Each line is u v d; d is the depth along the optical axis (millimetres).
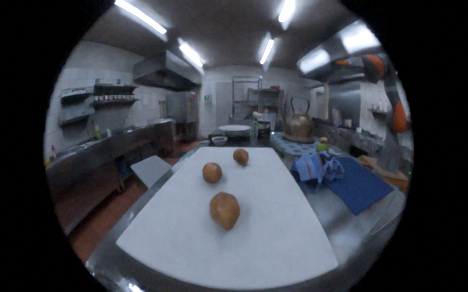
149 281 55
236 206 140
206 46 2223
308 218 137
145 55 1923
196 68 3802
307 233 113
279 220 146
